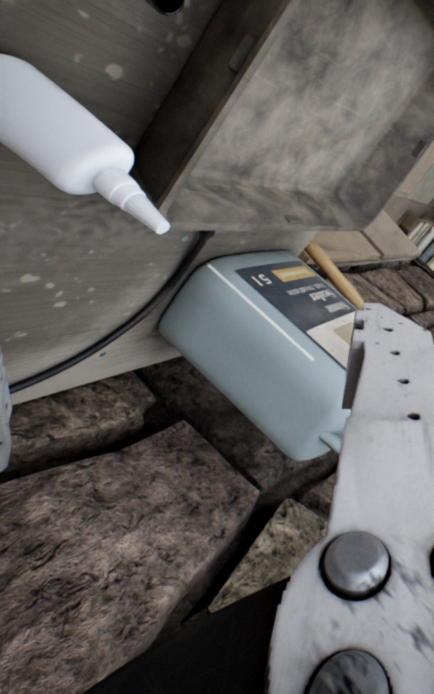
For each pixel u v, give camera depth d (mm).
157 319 566
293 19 395
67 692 397
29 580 424
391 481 54
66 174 250
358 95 548
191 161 334
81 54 295
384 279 1687
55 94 266
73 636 413
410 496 53
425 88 641
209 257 556
